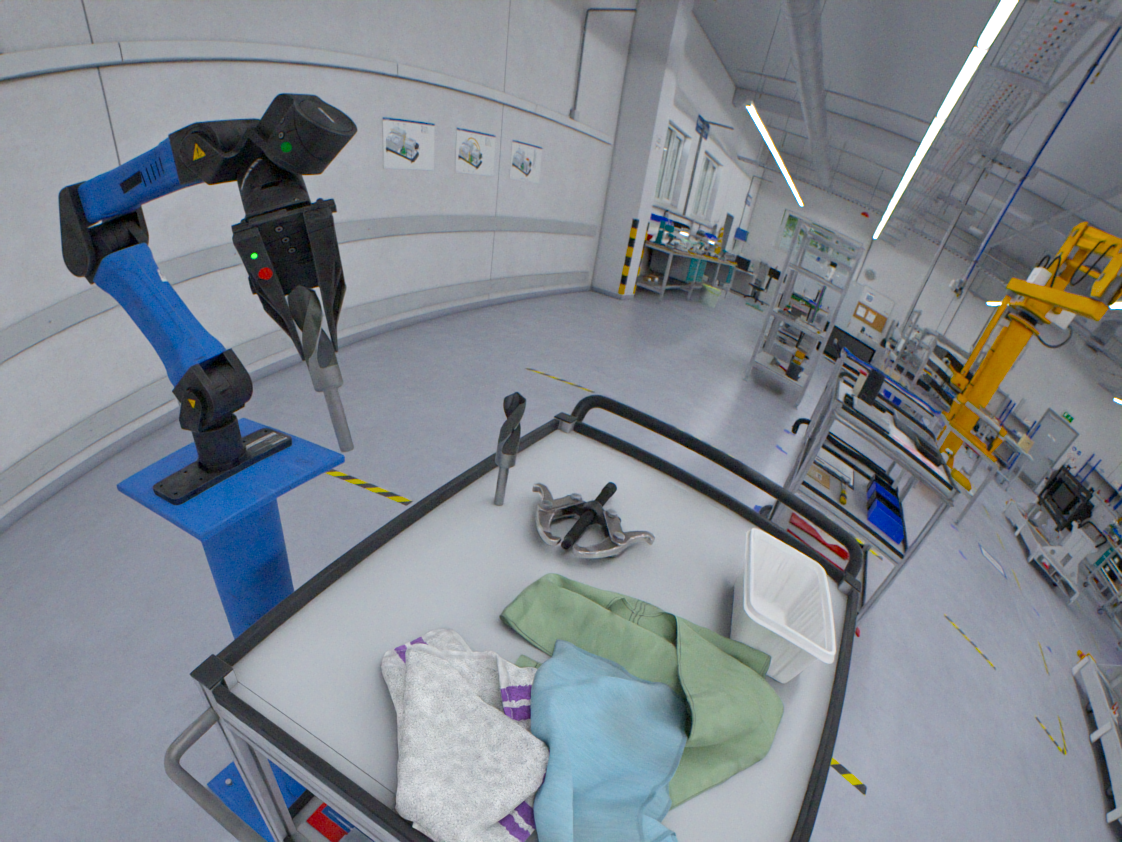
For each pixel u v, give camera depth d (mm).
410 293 2885
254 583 731
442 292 3053
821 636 415
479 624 495
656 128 1892
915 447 975
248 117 1089
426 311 3144
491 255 3013
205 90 843
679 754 381
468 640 486
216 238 1693
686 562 543
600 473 623
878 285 4523
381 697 460
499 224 2718
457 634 477
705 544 562
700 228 4587
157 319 397
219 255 1786
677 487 619
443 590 515
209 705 487
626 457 649
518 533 557
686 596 517
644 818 390
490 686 446
